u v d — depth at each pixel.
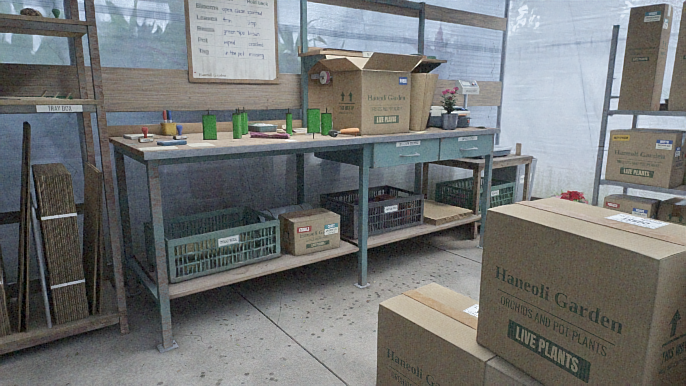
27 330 1.928
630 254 0.803
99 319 2.054
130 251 2.505
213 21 2.653
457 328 1.246
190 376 1.810
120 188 2.419
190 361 1.912
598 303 0.868
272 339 2.087
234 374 1.823
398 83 2.626
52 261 1.937
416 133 2.692
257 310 2.369
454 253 3.240
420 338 1.266
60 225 1.936
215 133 2.262
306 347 2.021
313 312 2.349
